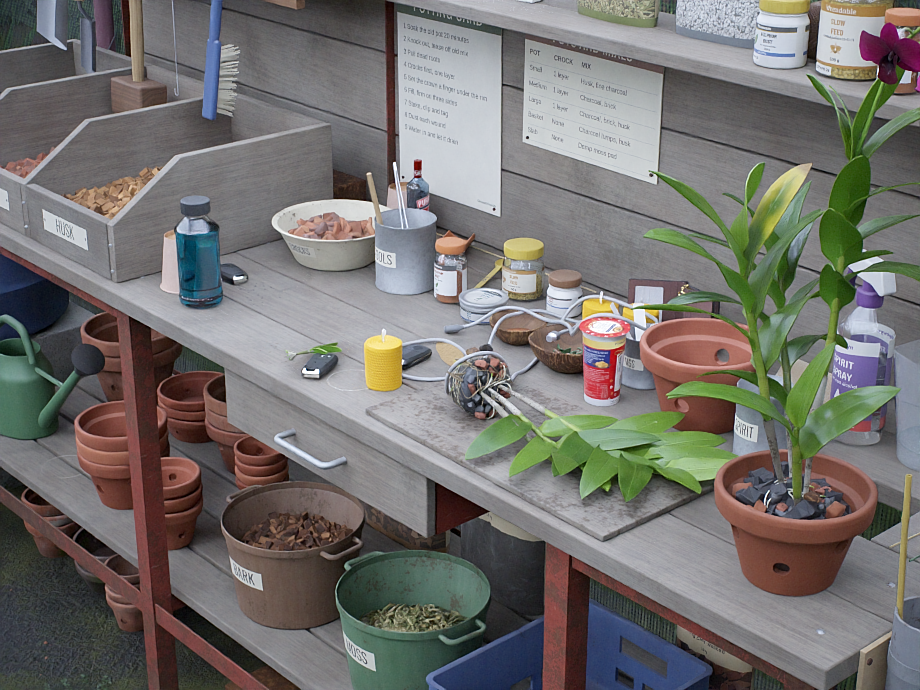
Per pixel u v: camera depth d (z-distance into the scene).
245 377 2.405
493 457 2.094
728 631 1.770
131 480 2.848
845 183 1.647
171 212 2.715
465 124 2.808
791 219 1.825
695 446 2.077
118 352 3.511
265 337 2.480
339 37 3.020
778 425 2.054
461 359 2.176
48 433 3.481
